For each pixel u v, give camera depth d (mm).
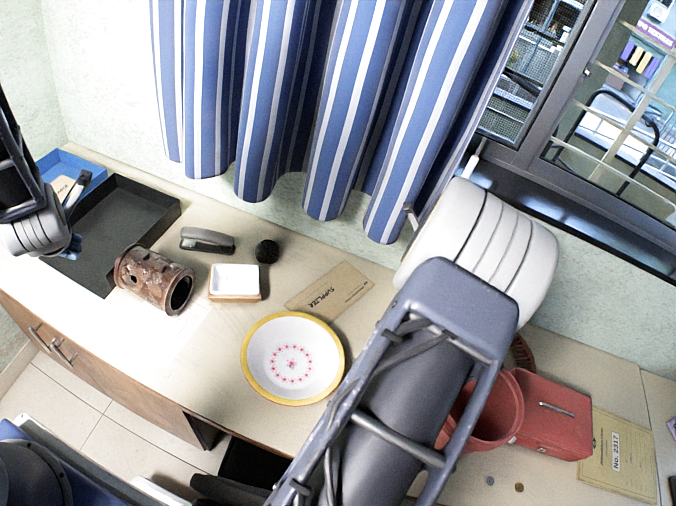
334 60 558
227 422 639
